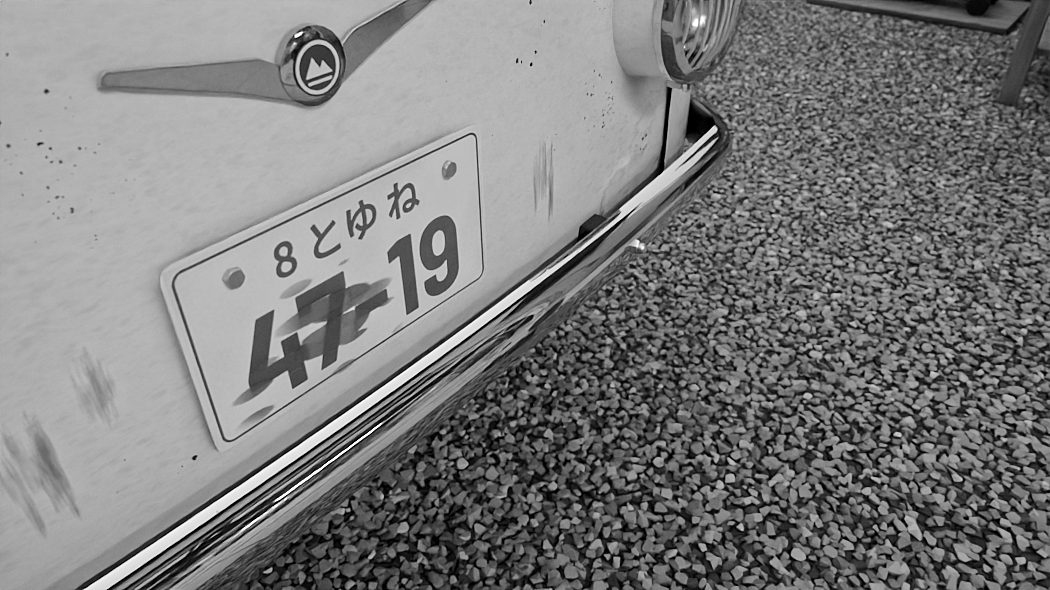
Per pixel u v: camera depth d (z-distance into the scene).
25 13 0.306
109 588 0.390
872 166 1.607
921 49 2.238
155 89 0.346
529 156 0.602
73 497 0.395
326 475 0.466
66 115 0.327
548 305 0.608
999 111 1.856
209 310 0.397
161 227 0.377
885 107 1.884
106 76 0.327
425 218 0.503
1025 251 1.331
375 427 0.491
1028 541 0.847
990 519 0.871
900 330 1.154
